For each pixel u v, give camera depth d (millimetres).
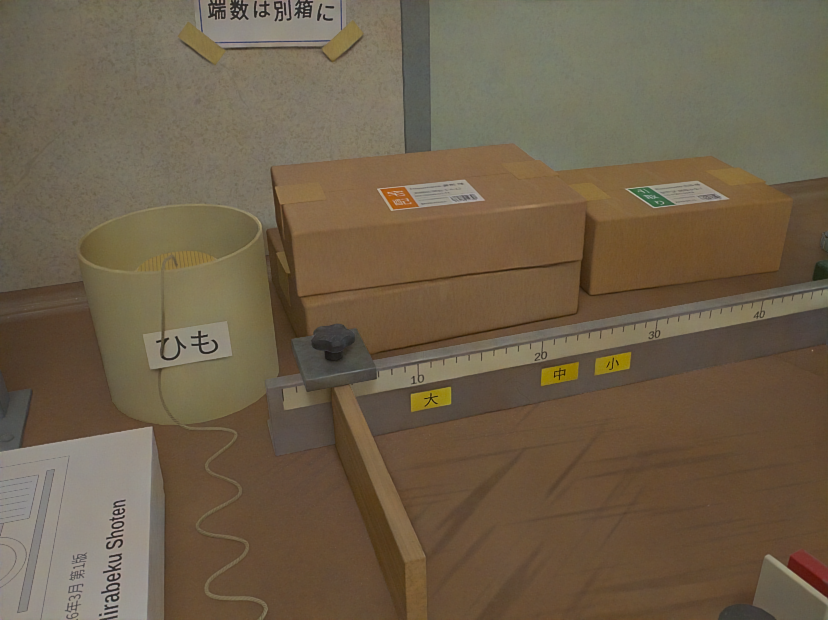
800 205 1015
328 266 673
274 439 580
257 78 828
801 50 1013
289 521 527
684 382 663
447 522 523
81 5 751
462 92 902
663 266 807
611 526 517
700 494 542
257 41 809
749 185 842
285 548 506
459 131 922
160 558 474
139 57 786
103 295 583
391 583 458
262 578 484
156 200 853
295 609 463
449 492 549
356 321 691
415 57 866
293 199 720
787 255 882
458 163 805
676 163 912
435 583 478
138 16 770
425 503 540
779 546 498
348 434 525
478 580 479
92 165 818
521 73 913
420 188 738
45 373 696
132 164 829
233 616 459
